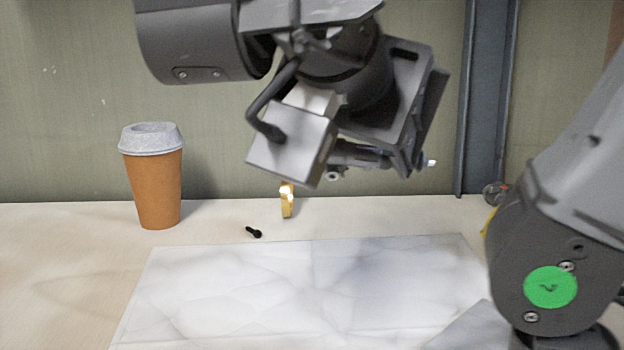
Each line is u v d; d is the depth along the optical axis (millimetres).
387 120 379
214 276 570
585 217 281
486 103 746
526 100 750
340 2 277
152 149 632
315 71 315
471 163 774
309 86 338
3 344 470
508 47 707
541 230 292
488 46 721
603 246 287
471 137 761
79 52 718
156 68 315
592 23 718
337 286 549
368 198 767
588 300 298
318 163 323
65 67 724
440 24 715
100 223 699
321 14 278
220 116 749
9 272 585
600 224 279
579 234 288
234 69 307
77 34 710
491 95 743
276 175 326
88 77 728
